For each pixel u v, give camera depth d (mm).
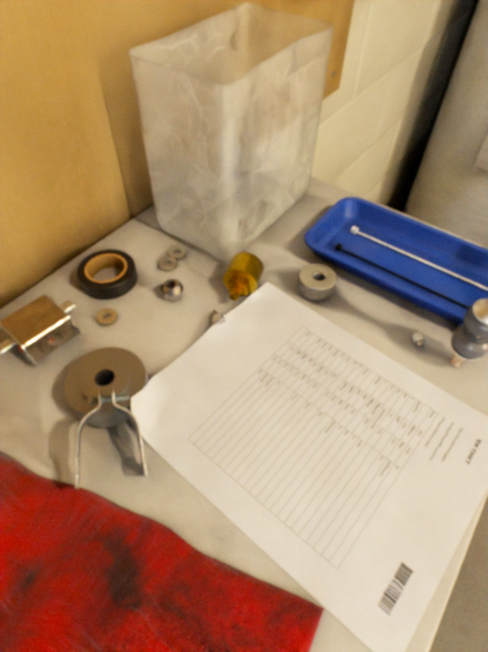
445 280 503
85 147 463
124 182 532
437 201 1472
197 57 532
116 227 557
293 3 635
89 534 323
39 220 460
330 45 777
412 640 293
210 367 425
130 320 460
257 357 433
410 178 1917
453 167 1370
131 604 293
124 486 353
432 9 1158
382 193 1636
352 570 318
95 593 301
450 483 359
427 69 1367
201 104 577
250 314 467
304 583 312
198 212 577
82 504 341
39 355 422
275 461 366
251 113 679
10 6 345
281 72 693
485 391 415
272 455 369
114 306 472
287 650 287
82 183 482
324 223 532
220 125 631
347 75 931
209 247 534
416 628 297
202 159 634
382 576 316
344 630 296
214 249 532
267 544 327
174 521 337
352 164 1224
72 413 392
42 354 424
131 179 539
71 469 360
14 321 419
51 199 459
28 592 303
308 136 923
